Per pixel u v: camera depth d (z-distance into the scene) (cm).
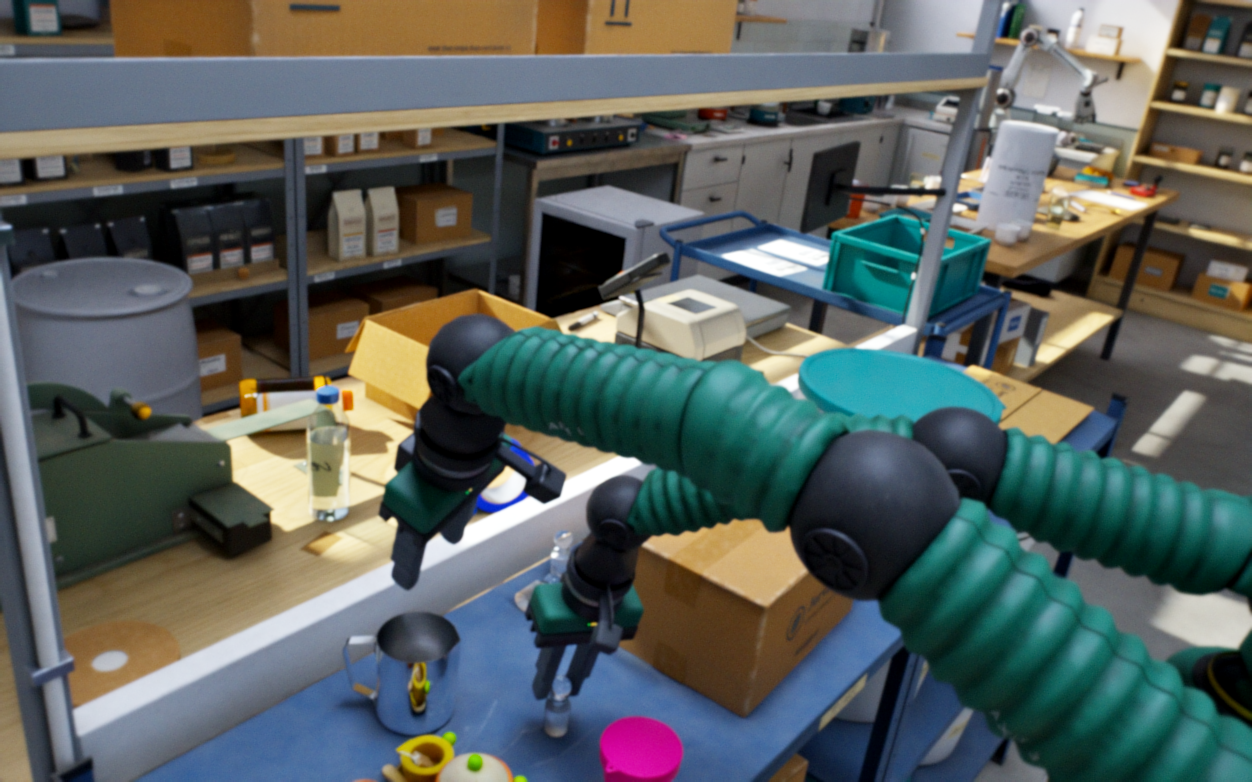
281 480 164.2
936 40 706.6
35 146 75.2
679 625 119.3
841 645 132.2
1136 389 507.3
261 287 352.8
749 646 113.8
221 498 145.0
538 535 144.5
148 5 96.2
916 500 51.3
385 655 105.5
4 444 80.6
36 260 296.3
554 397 63.6
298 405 163.9
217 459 146.6
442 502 78.4
